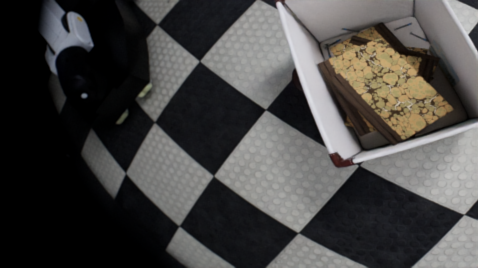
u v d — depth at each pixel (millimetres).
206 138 801
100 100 637
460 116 822
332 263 665
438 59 808
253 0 976
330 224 717
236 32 932
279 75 879
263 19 948
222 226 692
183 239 654
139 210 676
